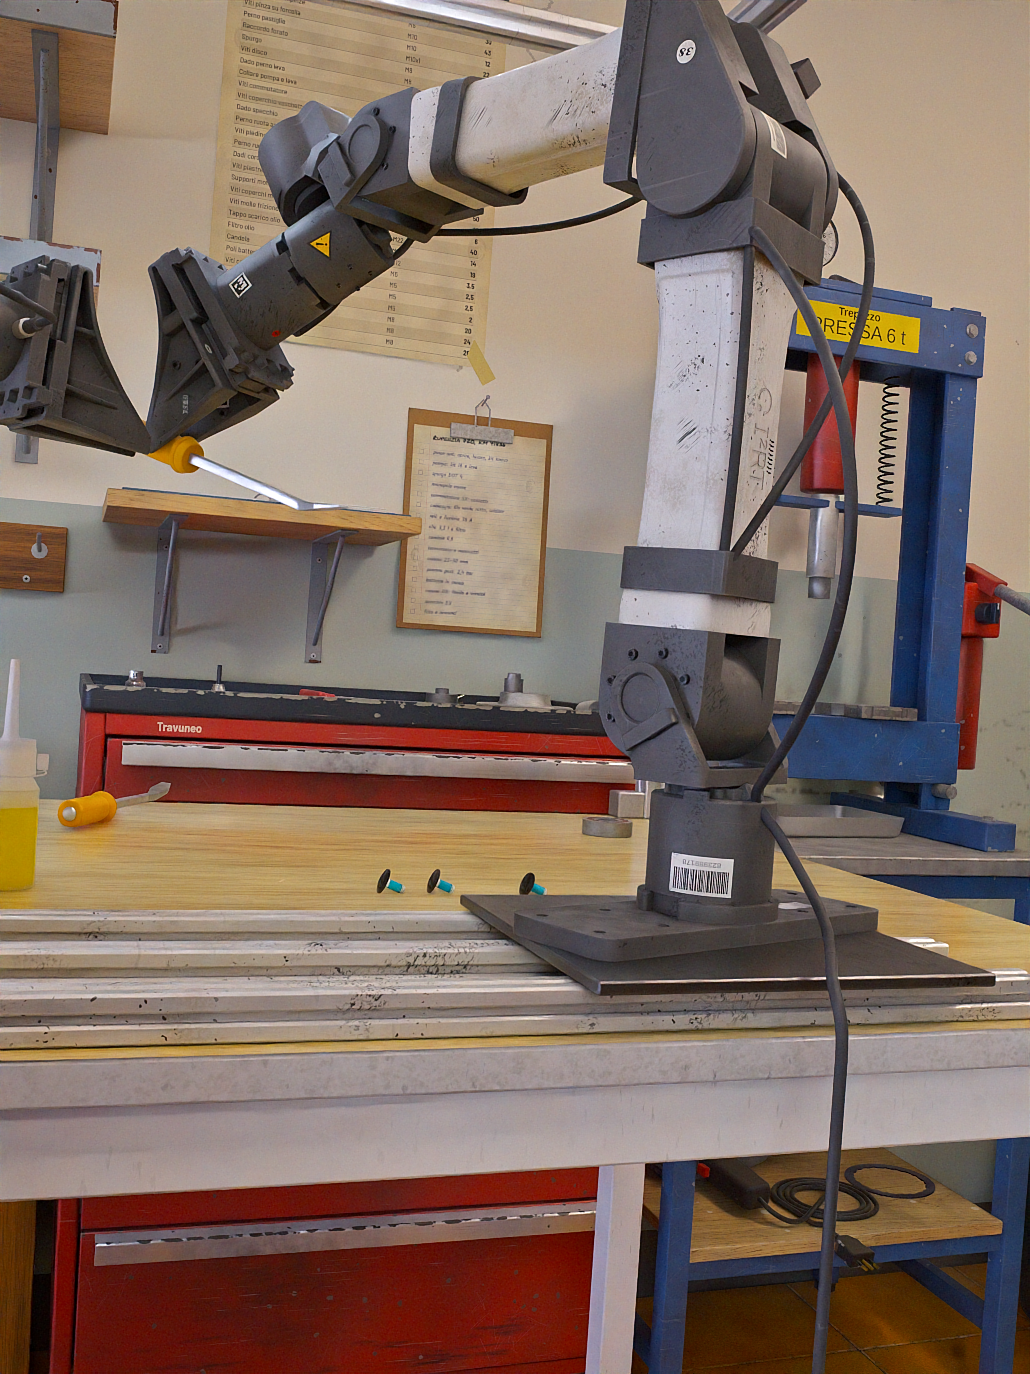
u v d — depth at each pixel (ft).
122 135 6.140
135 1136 1.644
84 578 6.152
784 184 2.124
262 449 6.383
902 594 6.729
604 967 1.874
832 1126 1.725
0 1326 4.685
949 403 6.436
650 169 2.137
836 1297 7.253
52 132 6.028
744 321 2.028
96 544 6.163
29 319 2.581
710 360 2.131
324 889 2.847
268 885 2.851
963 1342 6.818
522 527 6.764
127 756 4.663
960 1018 2.033
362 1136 1.735
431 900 2.798
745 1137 1.914
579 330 6.857
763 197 2.076
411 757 4.977
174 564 6.274
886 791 6.737
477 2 4.354
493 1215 5.161
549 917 2.048
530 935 2.031
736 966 1.934
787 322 2.180
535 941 2.022
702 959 1.968
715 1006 1.912
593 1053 1.799
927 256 7.480
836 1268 7.320
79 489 6.133
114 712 4.741
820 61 7.237
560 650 6.878
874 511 6.435
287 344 6.403
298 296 2.842
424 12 4.303
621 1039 1.828
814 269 2.192
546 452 6.803
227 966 1.918
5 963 1.821
